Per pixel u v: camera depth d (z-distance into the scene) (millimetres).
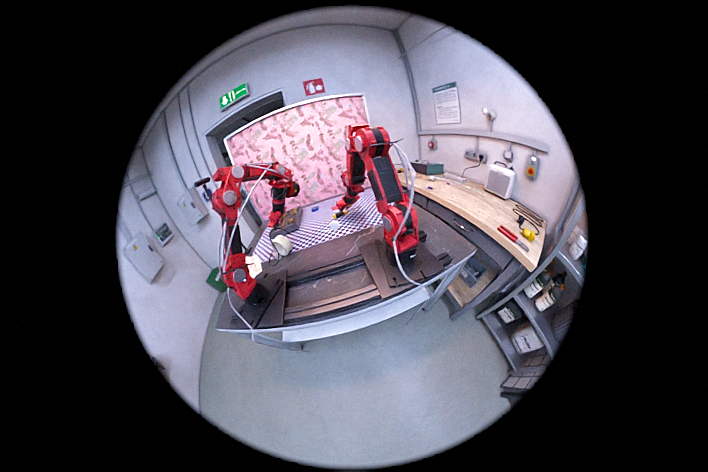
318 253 567
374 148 253
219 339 754
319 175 1011
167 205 553
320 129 770
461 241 435
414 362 585
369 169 297
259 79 375
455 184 732
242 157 691
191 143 423
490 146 448
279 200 457
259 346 790
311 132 767
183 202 641
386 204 291
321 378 587
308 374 613
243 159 705
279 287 386
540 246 157
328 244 605
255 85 406
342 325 768
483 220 377
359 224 686
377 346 761
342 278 438
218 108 378
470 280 701
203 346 582
